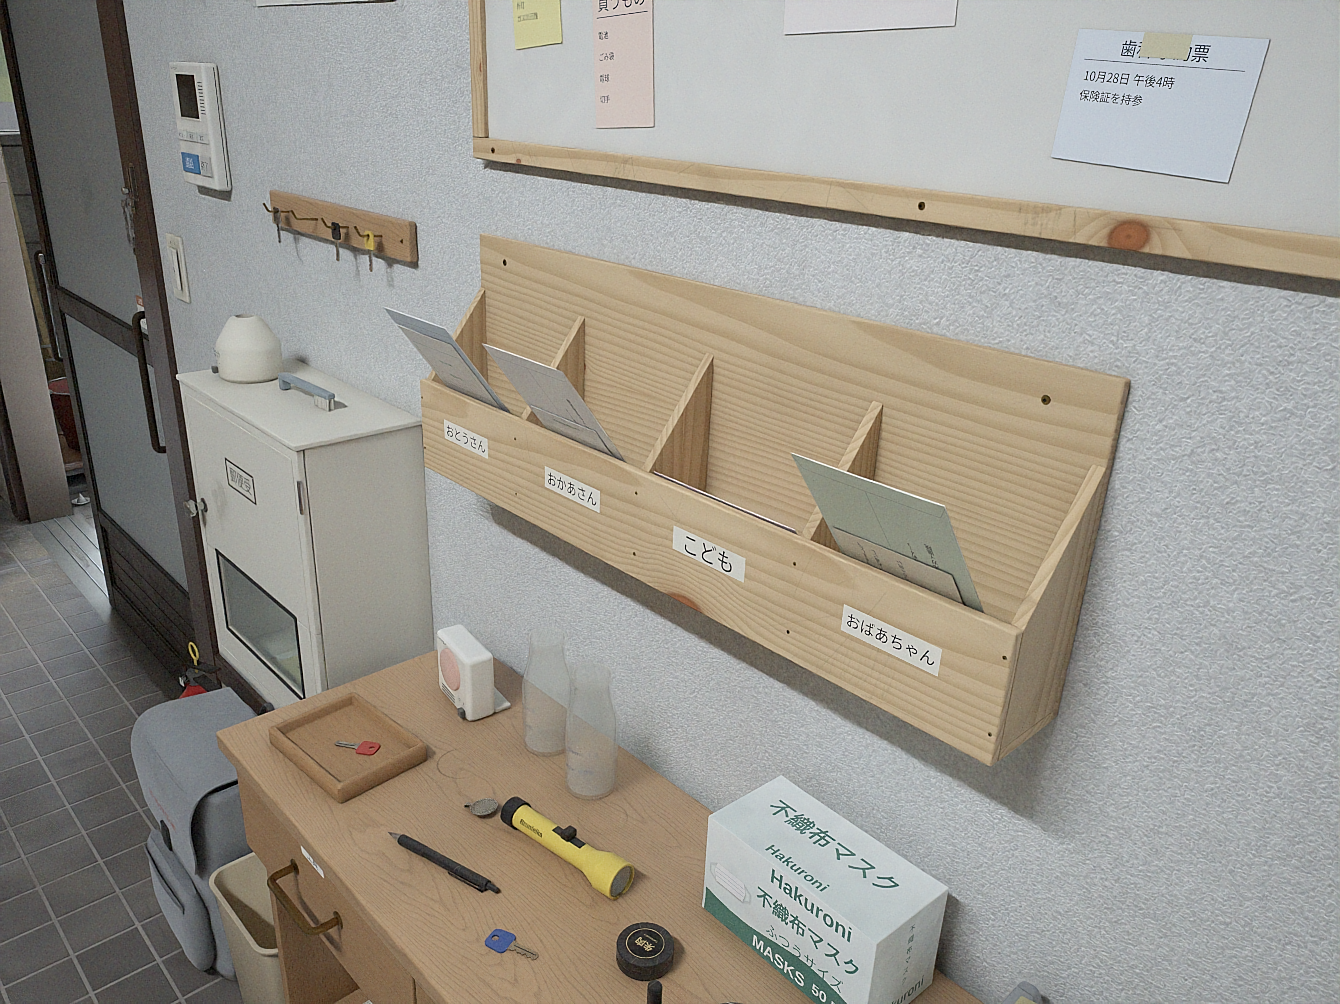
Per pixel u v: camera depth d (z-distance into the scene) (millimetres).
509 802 1033
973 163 700
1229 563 646
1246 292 603
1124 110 619
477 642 1212
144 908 2035
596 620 1178
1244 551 638
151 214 1935
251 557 1467
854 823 948
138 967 1902
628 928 900
